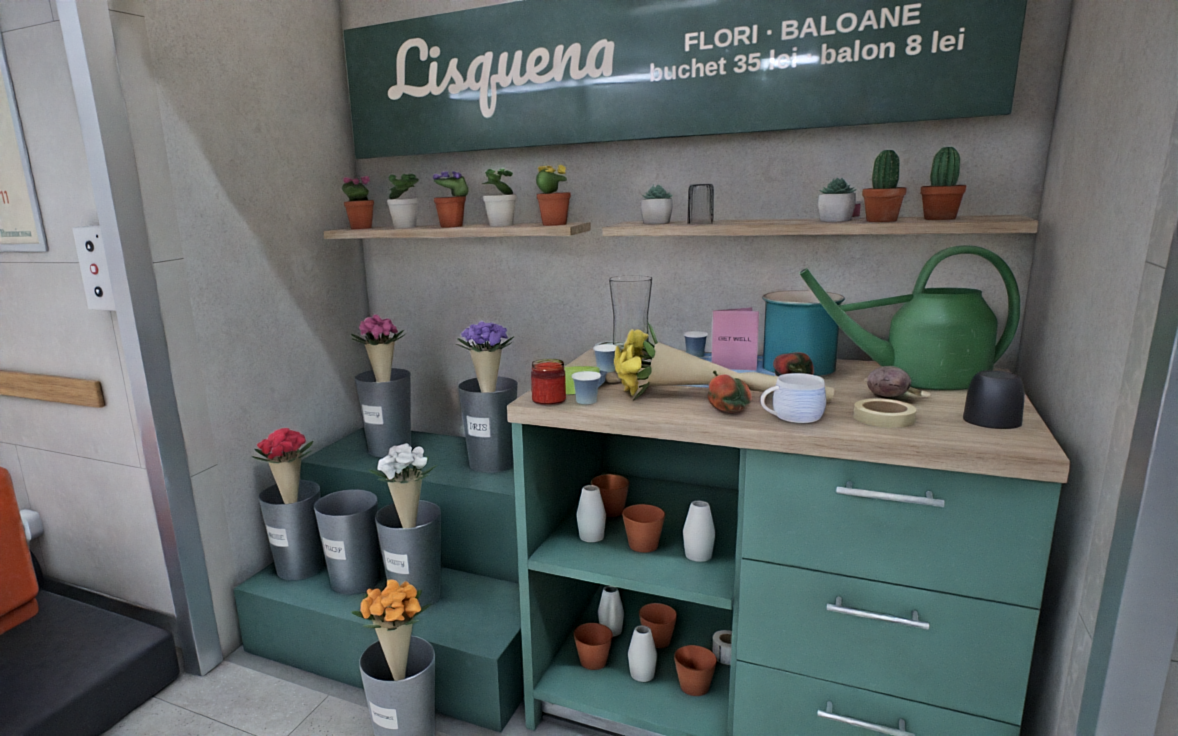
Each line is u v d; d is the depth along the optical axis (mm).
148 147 1838
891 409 1427
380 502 2278
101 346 2055
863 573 1384
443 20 2158
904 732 1391
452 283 2538
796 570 1440
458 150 2249
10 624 1920
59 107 1874
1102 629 1116
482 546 2148
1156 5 1138
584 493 1769
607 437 2166
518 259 2404
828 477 1365
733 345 1776
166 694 2057
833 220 1752
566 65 2036
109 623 2132
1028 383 1724
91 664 1949
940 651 1359
